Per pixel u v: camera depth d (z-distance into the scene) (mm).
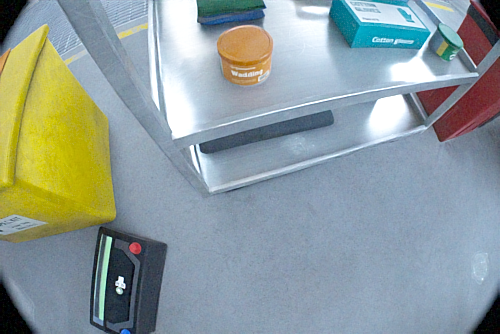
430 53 484
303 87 432
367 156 920
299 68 447
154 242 720
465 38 569
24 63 365
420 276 758
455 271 747
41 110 441
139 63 1077
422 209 847
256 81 423
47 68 467
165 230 832
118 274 614
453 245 788
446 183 880
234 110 417
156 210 855
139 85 246
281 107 384
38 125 424
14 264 731
